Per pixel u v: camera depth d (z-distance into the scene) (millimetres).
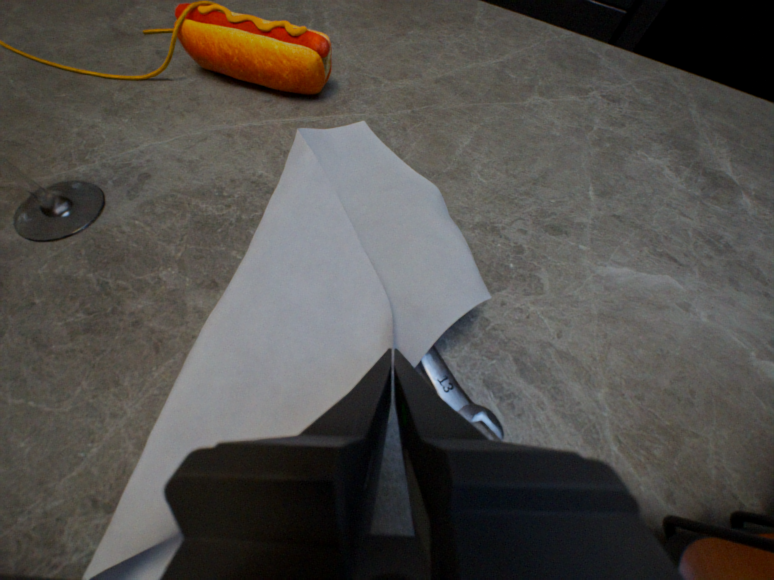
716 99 346
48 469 140
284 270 161
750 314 209
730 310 210
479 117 293
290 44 249
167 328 175
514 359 182
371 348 149
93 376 160
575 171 266
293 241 168
